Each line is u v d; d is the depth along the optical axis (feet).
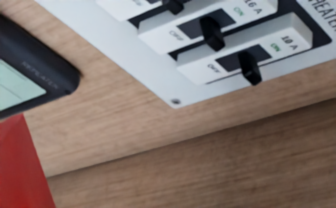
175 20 1.232
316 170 1.343
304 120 1.423
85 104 1.638
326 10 1.147
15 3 1.413
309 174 1.351
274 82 1.394
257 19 1.214
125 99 1.581
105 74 1.526
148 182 1.687
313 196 1.320
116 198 1.743
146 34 1.281
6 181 0.287
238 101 1.477
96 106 1.633
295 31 1.167
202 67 1.313
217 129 1.580
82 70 1.536
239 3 1.152
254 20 1.219
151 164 1.709
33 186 0.354
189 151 1.634
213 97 1.489
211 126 1.577
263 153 1.466
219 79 1.379
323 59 1.247
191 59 1.316
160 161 1.691
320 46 1.222
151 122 1.627
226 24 1.199
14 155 0.328
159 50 1.307
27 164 0.358
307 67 1.281
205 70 1.318
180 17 1.225
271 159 1.442
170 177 1.640
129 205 1.697
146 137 1.684
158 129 1.643
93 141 1.761
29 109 1.621
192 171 1.597
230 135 1.562
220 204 1.489
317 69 1.326
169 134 1.648
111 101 1.602
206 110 1.534
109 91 1.572
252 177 1.458
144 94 1.547
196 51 1.316
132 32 1.336
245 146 1.513
